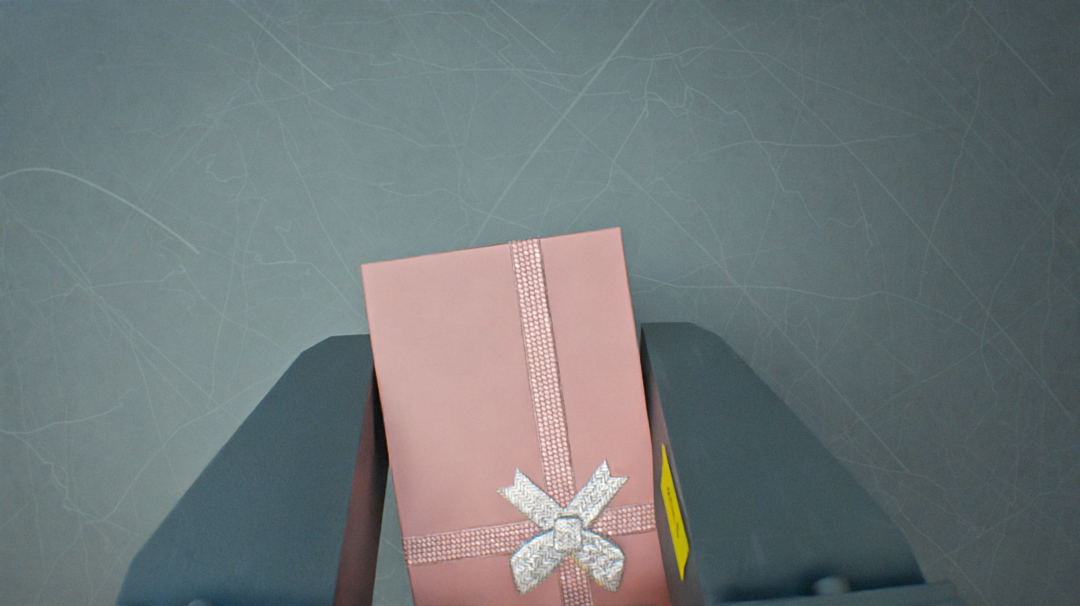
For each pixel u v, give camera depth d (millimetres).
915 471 319
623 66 319
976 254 321
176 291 314
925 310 320
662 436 145
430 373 157
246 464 136
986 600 320
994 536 320
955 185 321
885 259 320
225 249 315
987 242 321
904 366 320
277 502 129
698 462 134
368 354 160
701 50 319
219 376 314
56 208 313
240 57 315
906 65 321
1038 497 321
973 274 321
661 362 155
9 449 312
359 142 316
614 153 318
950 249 321
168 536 123
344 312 315
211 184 315
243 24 316
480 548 156
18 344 312
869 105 321
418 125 317
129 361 313
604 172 318
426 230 316
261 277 315
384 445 165
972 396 320
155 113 314
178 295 314
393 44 317
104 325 313
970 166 321
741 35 320
